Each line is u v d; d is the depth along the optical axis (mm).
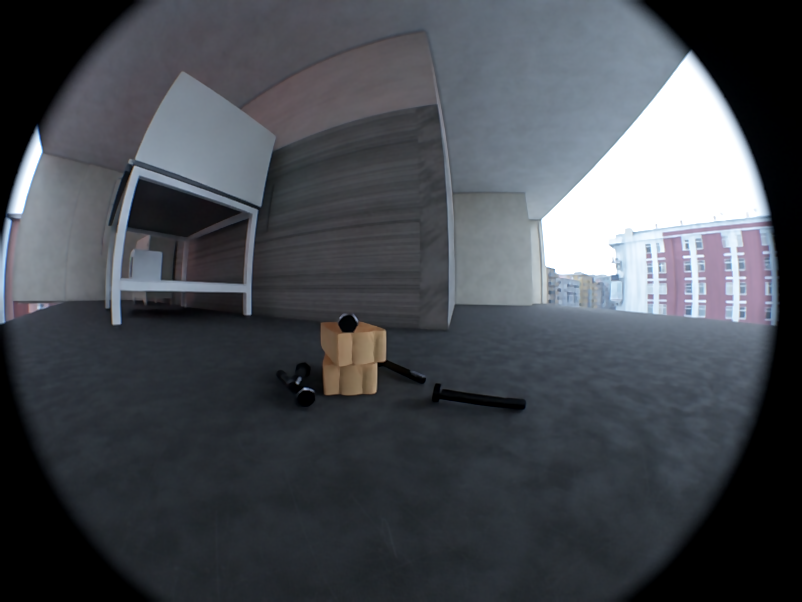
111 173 1614
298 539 84
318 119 1344
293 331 938
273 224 1441
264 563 57
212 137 851
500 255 4411
